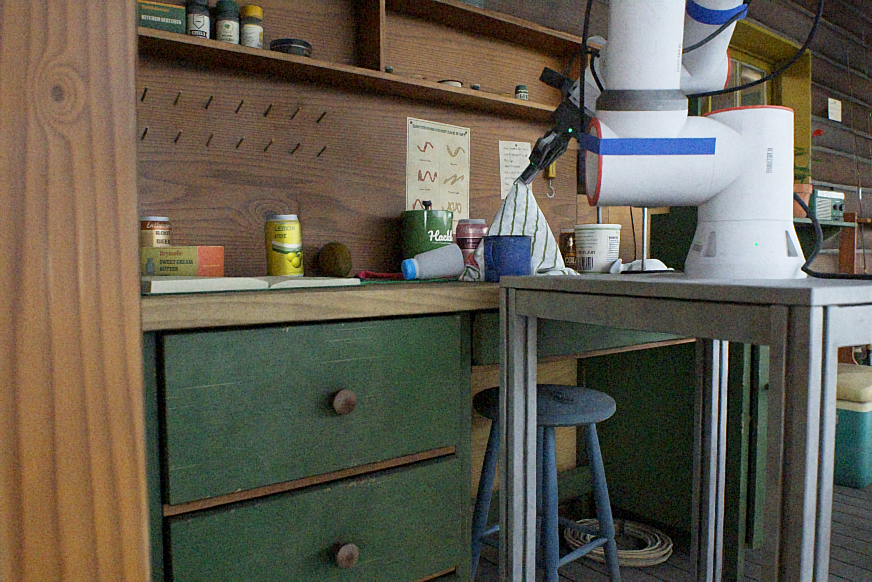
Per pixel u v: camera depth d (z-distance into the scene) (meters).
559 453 1.960
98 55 0.394
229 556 0.791
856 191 3.427
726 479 1.616
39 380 0.381
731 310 0.600
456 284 1.052
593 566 1.707
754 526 1.587
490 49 1.737
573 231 1.701
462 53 1.680
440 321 0.974
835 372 0.546
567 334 1.144
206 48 1.193
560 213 1.921
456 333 0.994
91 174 0.394
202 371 0.765
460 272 1.217
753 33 2.691
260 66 1.312
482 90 1.725
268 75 1.369
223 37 1.264
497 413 1.400
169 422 0.743
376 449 0.914
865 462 2.235
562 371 1.955
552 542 1.363
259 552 0.814
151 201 1.238
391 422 0.928
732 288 0.596
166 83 1.246
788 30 2.873
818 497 0.548
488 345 1.034
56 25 0.379
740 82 2.917
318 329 0.854
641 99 0.771
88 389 0.397
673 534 1.899
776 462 0.558
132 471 0.414
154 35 1.127
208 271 1.063
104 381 0.403
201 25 1.232
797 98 2.998
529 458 0.940
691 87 1.016
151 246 1.144
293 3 1.396
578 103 1.147
